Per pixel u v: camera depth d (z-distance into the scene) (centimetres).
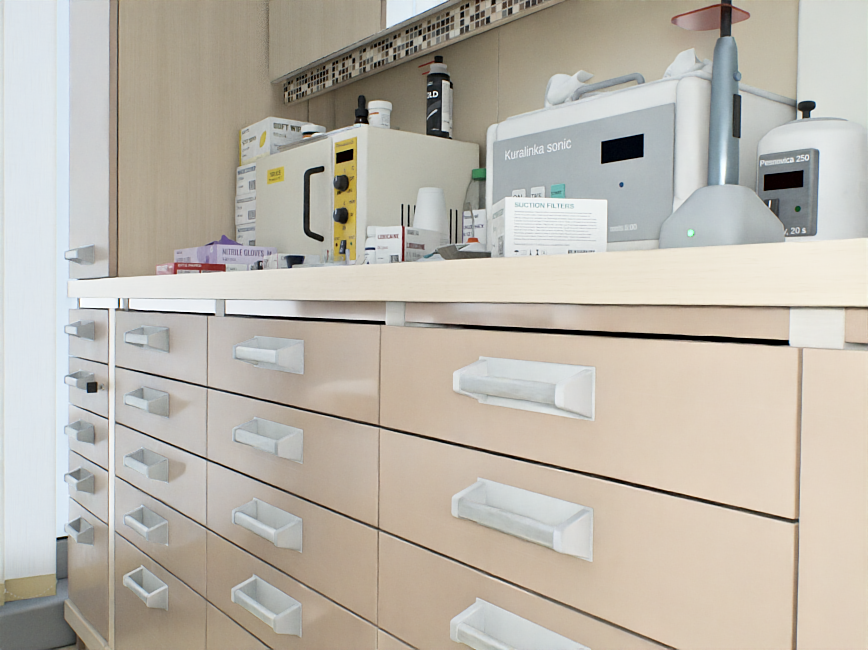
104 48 170.3
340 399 96.2
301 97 183.6
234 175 185.6
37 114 193.8
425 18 147.8
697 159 84.8
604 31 133.5
